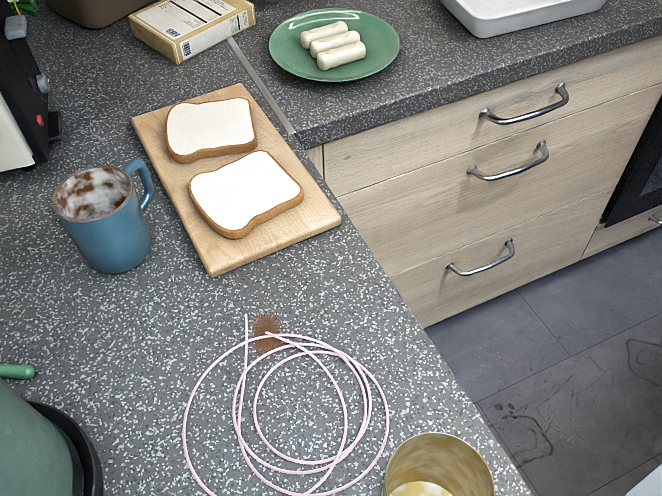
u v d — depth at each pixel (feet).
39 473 1.426
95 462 1.664
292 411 1.815
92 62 3.015
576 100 3.618
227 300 2.079
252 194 2.270
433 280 4.458
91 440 1.770
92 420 1.810
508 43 3.051
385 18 3.225
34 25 3.250
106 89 2.869
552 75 3.348
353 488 1.668
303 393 1.852
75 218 2.127
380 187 3.392
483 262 4.603
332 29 3.009
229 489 1.673
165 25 3.010
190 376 1.896
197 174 2.345
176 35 2.949
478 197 3.914
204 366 1.918
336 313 2.036
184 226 2.250
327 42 2.933
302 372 1.898
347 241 2.237
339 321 2.015
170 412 1.821
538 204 4.330
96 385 1.883
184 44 2.949
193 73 2.938
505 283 5.054
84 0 3.057
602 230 5.145
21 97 2.287
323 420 1.795
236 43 3.093
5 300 2.097
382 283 2.112
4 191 2.442
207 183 2.312
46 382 1.893
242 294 2.093
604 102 3.781
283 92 2.827
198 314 2.044
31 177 2.491
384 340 1.966
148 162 2.535
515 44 3.044
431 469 1.587
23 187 2.454
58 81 2.918
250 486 1.677
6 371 1.877
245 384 1.875
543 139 3.762
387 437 1.758
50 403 1.847
